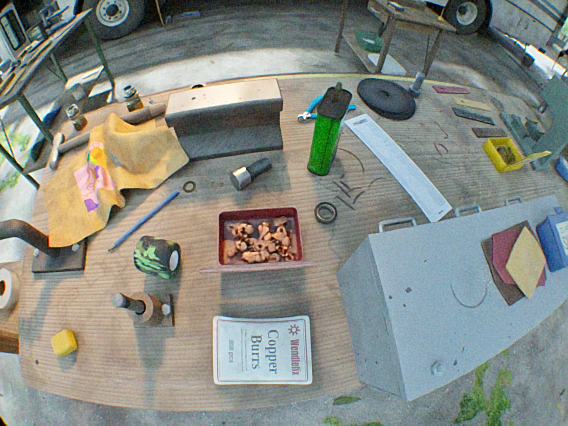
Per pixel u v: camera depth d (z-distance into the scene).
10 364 0.754
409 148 0.468
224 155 0.430
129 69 1.930
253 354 0.283
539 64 3.433
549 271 0.218
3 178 1.347
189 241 0.365
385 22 1.199
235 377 0.273
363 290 0.256
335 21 2.469
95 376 0.259
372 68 1.648
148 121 0.470
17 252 1.090
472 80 2.170
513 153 0.486
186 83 1.786
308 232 0.380
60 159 0.428
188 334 0.306
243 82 0.388
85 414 0.757
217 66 1.897
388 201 0.411
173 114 0.352
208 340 0.305
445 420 0.846
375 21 2.589
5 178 1.348
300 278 0.350
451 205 0.415
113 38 2.273
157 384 0.270
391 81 0.572
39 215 0.365
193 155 0.418
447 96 0.573
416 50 2.304
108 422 0.767
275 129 0.440
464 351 0.183
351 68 1.959
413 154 0.462
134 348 0.288
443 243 0.231
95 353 0.275
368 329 0.250
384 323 0.210
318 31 2.286
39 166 1.149
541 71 3.176
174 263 0.335
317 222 0.388
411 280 0.214
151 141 0.398
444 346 0.186
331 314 0.329
